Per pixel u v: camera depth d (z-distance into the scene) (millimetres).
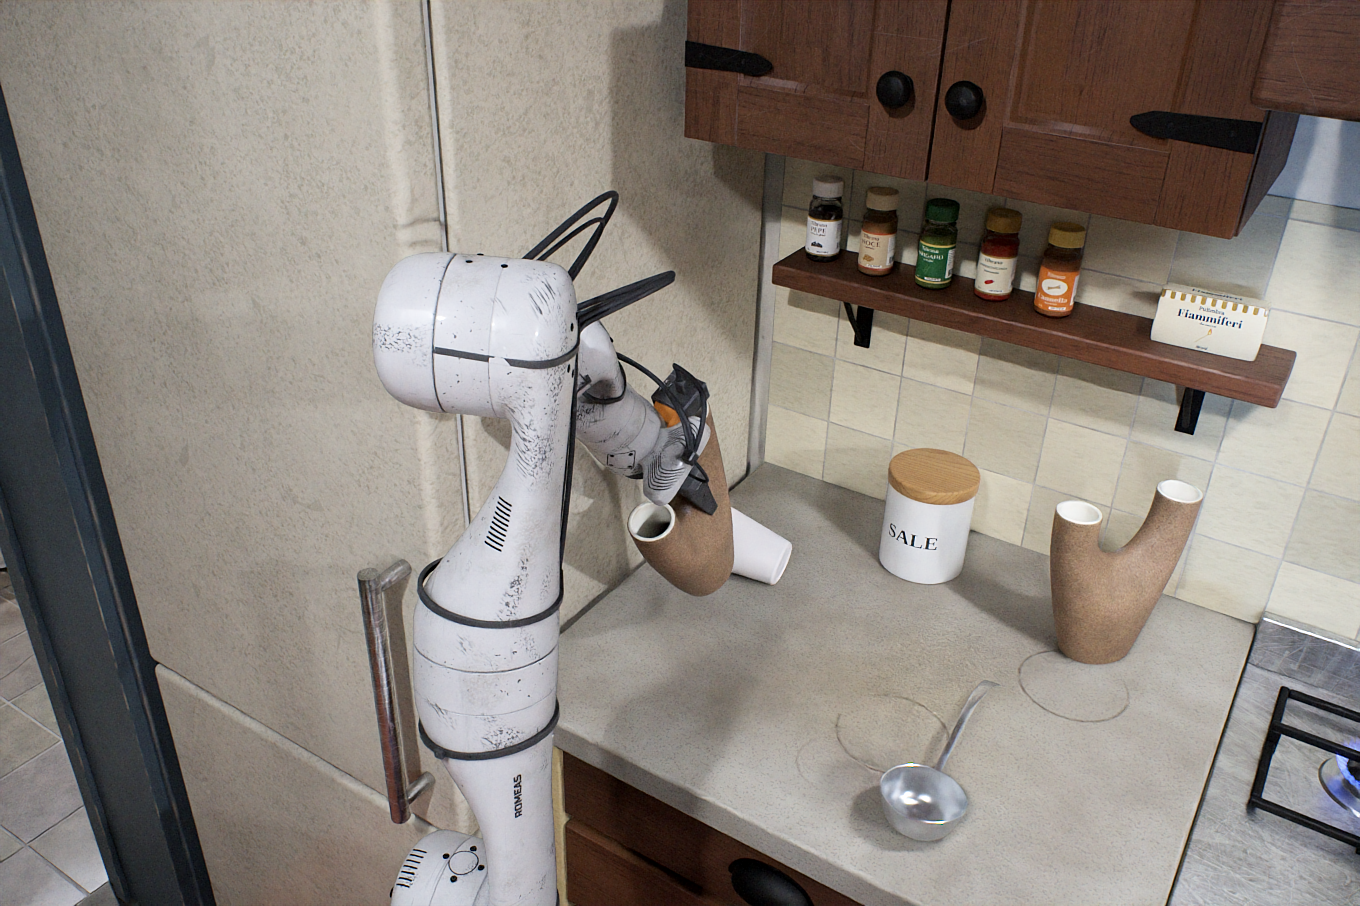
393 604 1220
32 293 1406
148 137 1120
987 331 1325
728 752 1198
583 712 1245
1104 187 1013
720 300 1497
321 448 1175
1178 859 1091
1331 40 625
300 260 1068
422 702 708
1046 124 1022
